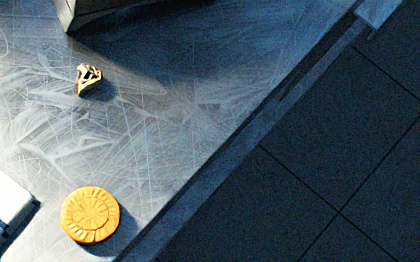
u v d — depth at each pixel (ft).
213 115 2.338
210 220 5.301
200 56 2.393
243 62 2.405
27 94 2.282
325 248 5.346
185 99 2.342
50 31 2.354
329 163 5.544
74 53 2.342
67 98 2.294
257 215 5.356
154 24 2.406
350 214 5.446
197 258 5.209
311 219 5.397
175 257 5.192
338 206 5.453
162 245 4.537
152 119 2.308
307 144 5.568
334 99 5.706
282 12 2.477
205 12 2.442
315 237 5.361
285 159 5.510
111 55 2.355
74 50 2.345
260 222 5.343
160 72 2.359
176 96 2.341
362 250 5.376
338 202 5.462
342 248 5.362
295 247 5.320
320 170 5.519
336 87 5.738
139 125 2.297
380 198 5.512
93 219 2.146
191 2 2.446
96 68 2.336
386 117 5.714
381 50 5.882
